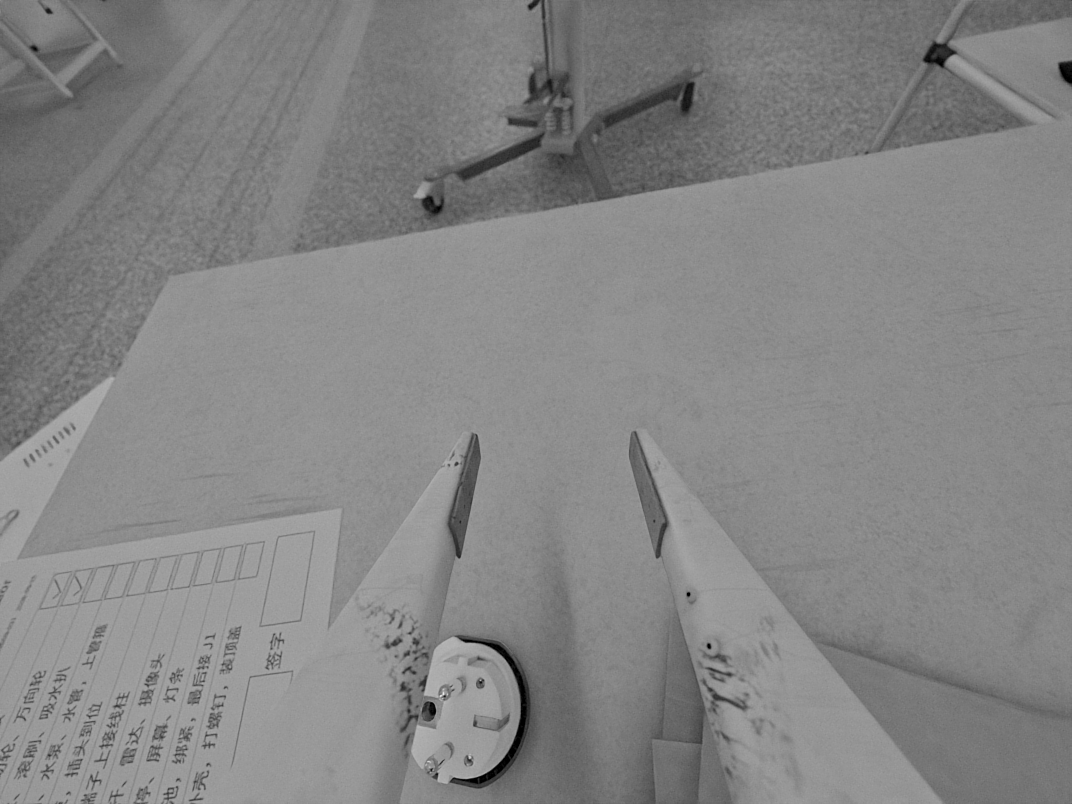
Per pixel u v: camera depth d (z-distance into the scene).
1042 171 0.270
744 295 0.251
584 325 0.256
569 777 0.149
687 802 0.135
